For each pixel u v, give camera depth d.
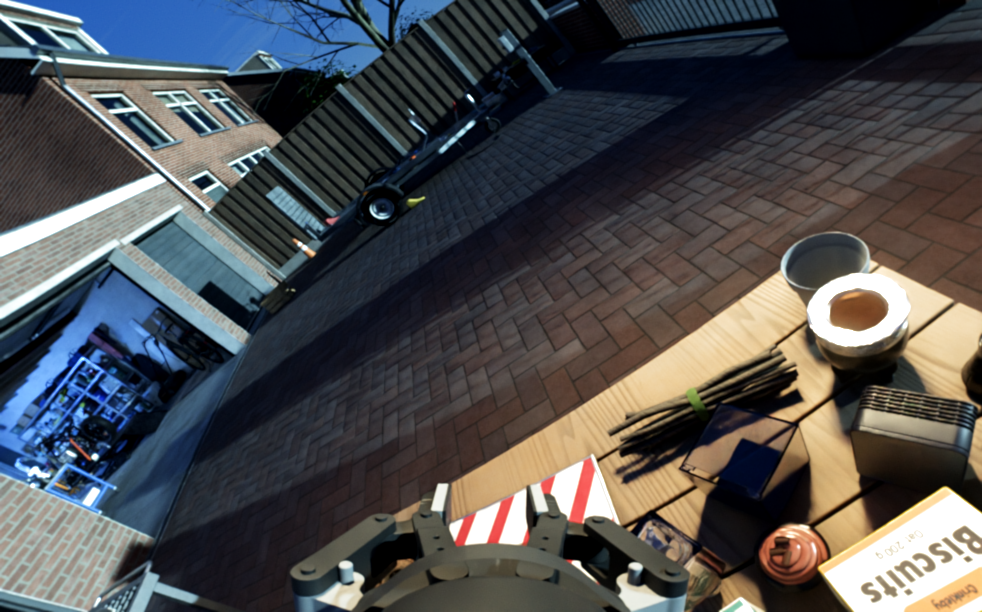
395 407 2.211
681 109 2.669
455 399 1.954
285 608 1.579
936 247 1.006
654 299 1.626
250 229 7.204
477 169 4.632
